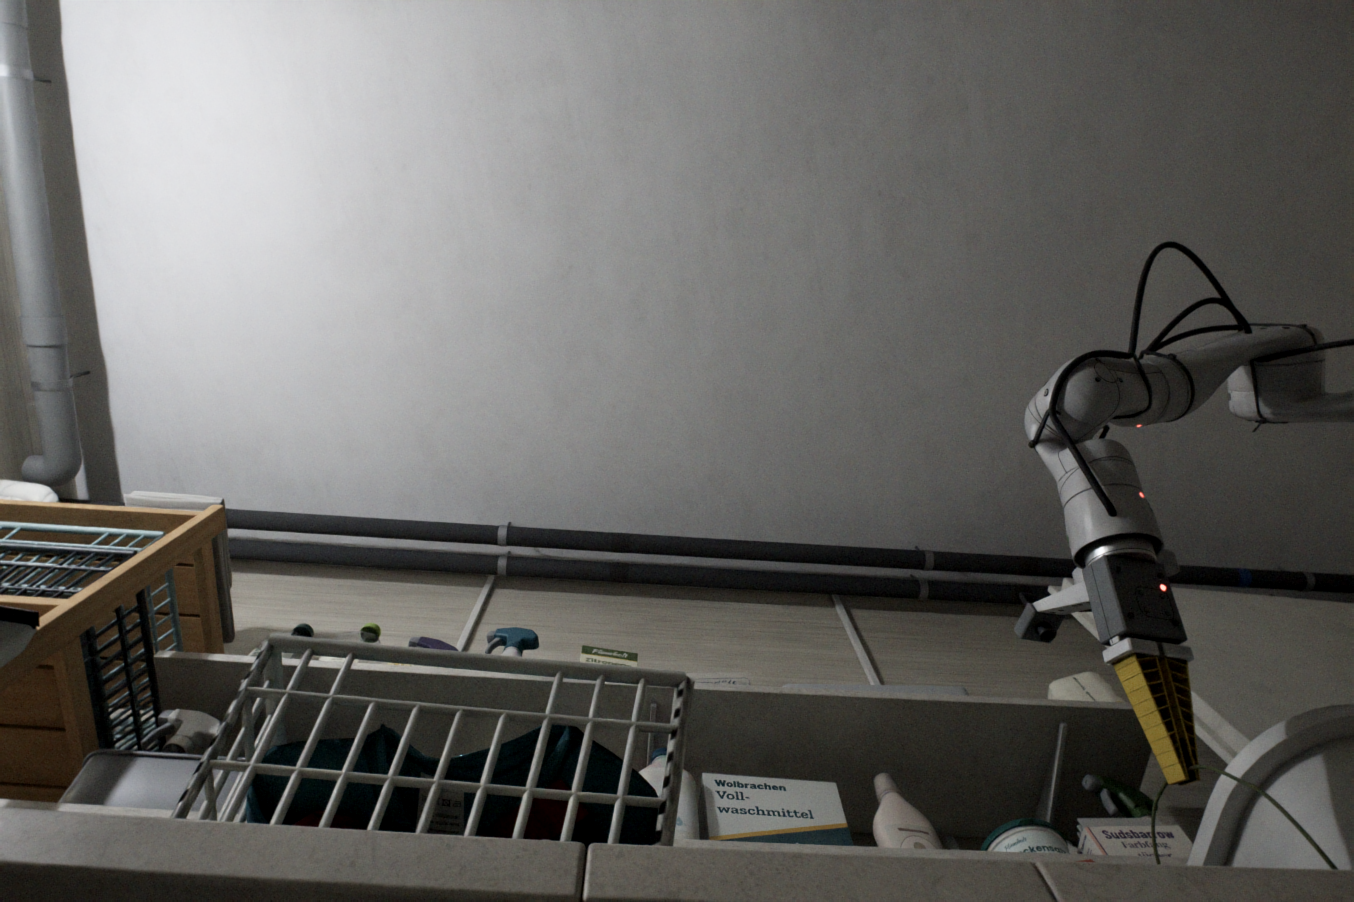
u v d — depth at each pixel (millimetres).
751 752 1205
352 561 1947
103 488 1997
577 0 1685
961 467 2009
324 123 1751
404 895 353
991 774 1224
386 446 1974
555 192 1802
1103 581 678
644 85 1738
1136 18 1707
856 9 1697
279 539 2044
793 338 1907
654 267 1854
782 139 1774
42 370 1744
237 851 366
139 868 352
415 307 1874
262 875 354
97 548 1188
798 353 1918
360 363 1911
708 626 1902
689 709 586
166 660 1148
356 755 480
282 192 1793
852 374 1935
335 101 1738
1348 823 597
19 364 1782
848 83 1741
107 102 1730
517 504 2023
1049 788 1212
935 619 2015
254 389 1927
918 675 1750
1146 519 687
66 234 1812
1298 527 2070
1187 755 601
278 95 1732
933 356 1924
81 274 1839
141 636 1232
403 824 513
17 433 1789
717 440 1980
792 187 1805
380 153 1771
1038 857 886
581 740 532
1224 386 1954
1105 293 1883
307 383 1924
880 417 1968
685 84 1738
